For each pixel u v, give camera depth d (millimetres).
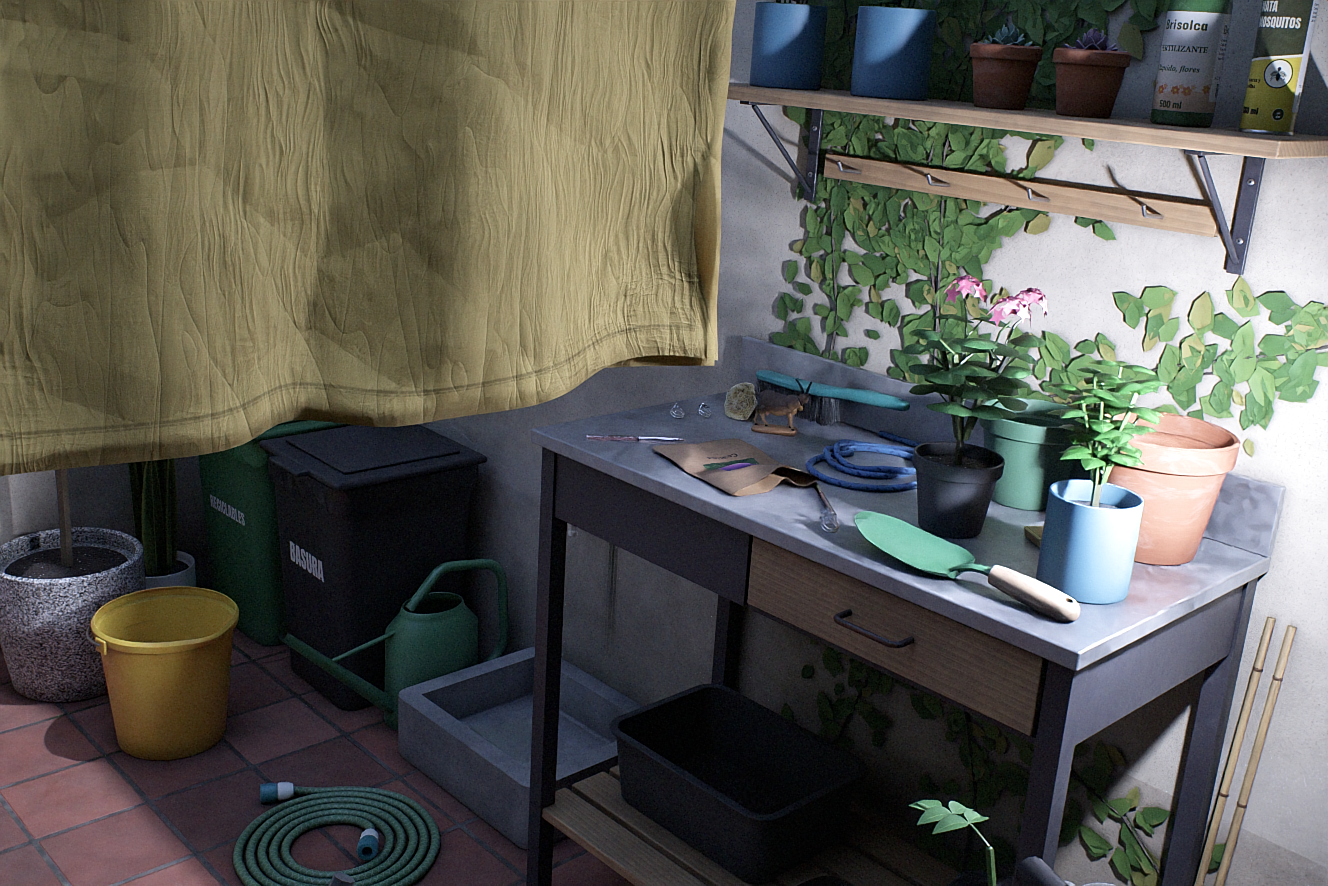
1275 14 1413
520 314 929
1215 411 1647
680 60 1011
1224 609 1597
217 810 2383
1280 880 1685
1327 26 1486
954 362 1547
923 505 1619
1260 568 1605
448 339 890
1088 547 1424
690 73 1017
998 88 1655
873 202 1979
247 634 3043
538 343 952
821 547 1557
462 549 2812
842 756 2077
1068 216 1756
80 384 752
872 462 1885
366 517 2620
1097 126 1502
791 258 2124
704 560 1737
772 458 1867
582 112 954
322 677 2785
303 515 2699
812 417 2061
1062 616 1382
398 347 883
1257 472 1624
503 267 903
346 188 844
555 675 2053
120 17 706
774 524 1619
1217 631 1600
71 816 2338
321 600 2714
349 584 2647
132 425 772
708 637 2413
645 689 2572
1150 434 1655
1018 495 1720
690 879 1957
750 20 2108
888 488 1760
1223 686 1661
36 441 749
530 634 2831
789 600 1623
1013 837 1981
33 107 703
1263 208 1569
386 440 2799
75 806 2368
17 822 2312
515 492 2789
